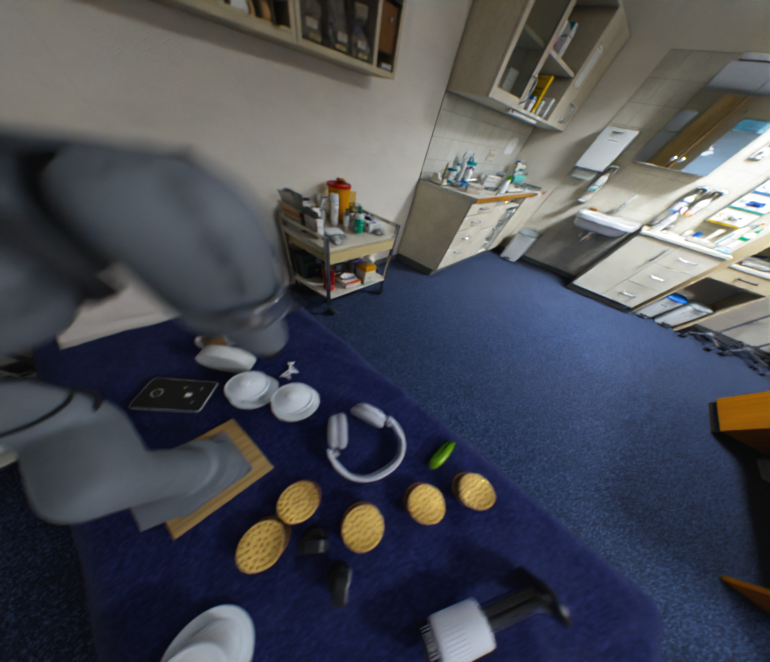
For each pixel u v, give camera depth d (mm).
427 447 536
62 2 540
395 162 1523
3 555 675
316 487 444
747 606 873
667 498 1119
